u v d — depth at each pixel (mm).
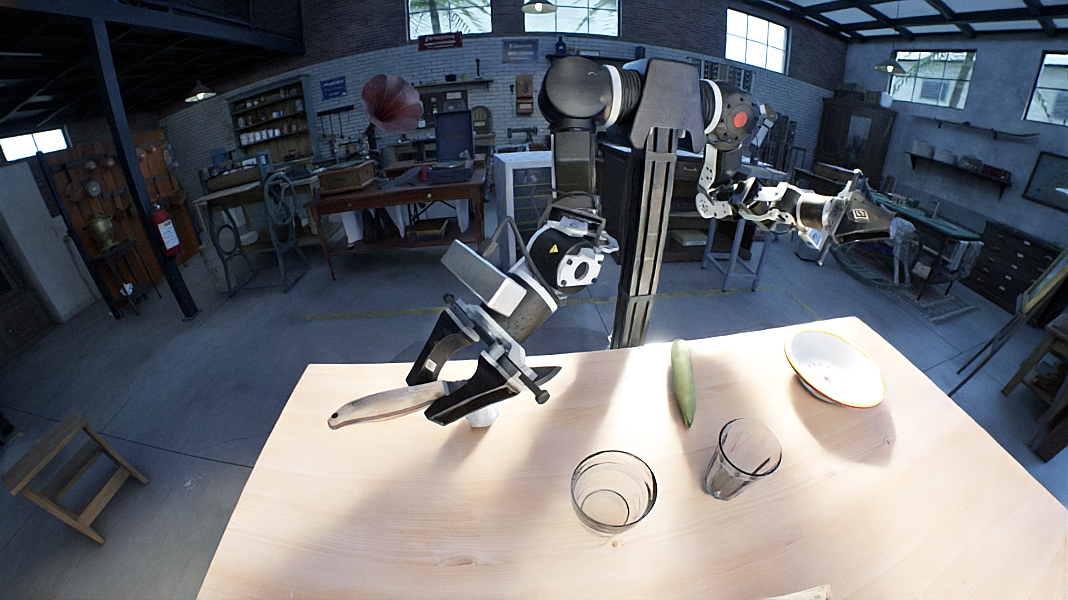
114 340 1650
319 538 284
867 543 223
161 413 1151
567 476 377
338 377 523
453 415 293
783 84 4095
